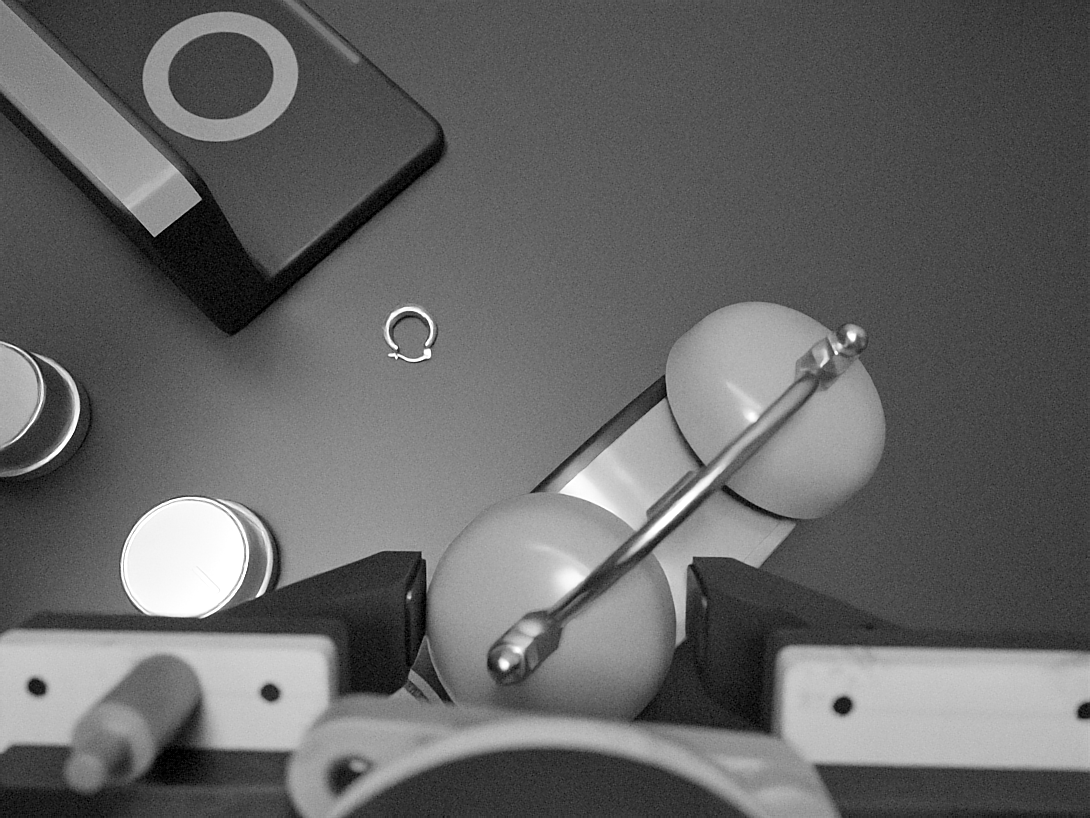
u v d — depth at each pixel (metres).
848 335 0.171
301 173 0.321
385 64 0.351
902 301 0.336
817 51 0.367
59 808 0.098
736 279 0.334
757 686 0.150
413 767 0.076
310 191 0.319
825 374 0.176
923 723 0.102
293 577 0.291
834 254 0.340
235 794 0.097
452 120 0.345
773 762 0.084
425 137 0.329
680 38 0.364
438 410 0.311
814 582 0.303
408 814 0.069
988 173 0.356
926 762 0.103
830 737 0.103
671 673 0.291
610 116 0.351
